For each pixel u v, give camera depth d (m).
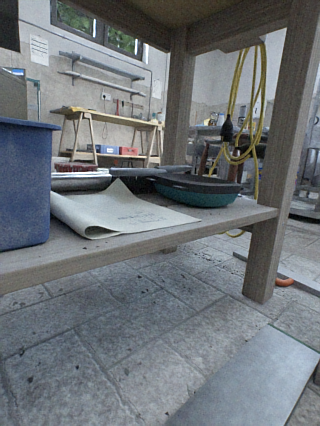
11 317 0.485
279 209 0.550
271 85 4.431
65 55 3.142
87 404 0.334
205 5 0.611
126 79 3.897
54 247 0.240
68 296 0.569
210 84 5.306
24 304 0.527
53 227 0.299
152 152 4.592
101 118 3.329
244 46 0.656
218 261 0.835
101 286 0.623
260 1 0.553
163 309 0.551
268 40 4.407
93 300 0.562
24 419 0.311
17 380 0.359
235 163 0.771
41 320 0.484
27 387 0.350
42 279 0.209
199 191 0.451
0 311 0.500
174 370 0.397
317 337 0.503
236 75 0.714
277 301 0.621
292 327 0.527
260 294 0.601
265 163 0.565
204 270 0.760
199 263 0.807
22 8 2.808
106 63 3.617
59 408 0.326
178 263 0.794
